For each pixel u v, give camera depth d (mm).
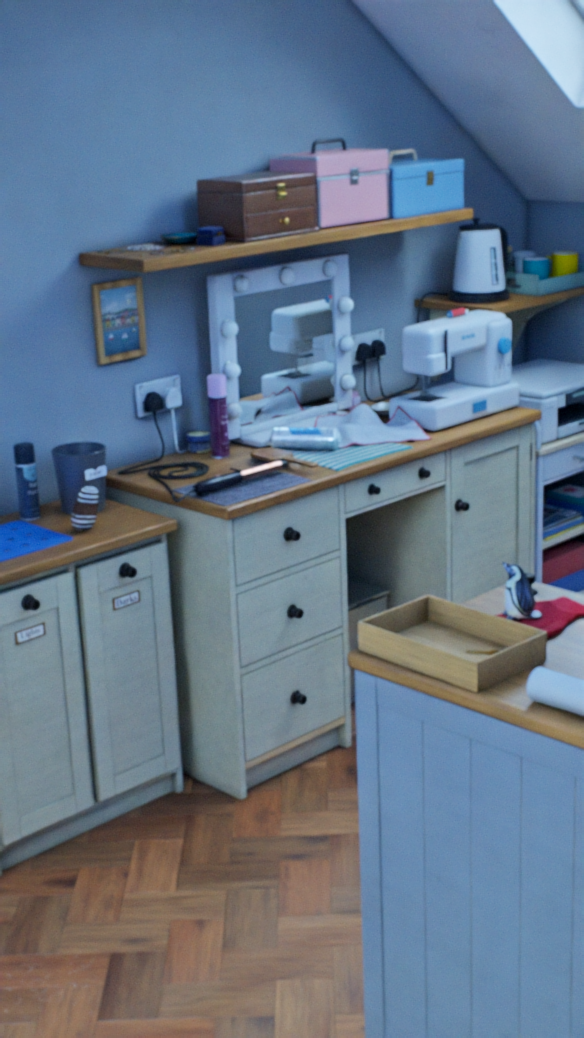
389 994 2431
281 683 3722
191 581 3631
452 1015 2333
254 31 3895
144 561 3497
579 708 2031
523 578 2345
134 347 3798
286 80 4005
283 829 3551
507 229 4795
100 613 3438
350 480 3737
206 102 3826
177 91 3753
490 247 4390
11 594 3245
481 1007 2281
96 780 3532
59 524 3522
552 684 2060
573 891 2091
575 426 4518
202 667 3682
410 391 4552
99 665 3459
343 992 2929
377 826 2351
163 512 3646
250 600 3589
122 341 3767
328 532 3740
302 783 3770
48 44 3463
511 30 3924
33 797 3399
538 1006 2192
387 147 4330
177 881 3346
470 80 4262
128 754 3581
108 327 3728
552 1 3989
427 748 2231
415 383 4565
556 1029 2177
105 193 3656
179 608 3692
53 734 3406
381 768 2315
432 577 4157
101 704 3486
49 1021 2876
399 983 2406
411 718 2240
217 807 3666
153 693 3602
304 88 4057
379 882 2380
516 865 2156
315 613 3763
